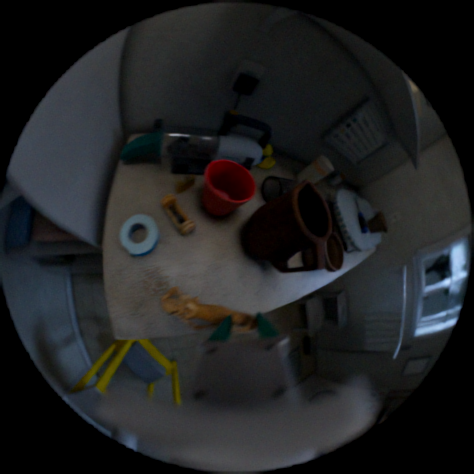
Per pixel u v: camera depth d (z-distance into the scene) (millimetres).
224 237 326
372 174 709
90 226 197
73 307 564
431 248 324
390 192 665
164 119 307
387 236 738
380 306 734
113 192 247
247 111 340
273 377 60
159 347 813
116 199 247
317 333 1371
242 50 130
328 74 161
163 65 134
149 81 166
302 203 263
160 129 226
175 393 420
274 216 227
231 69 190
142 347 647
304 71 176
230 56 148
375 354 598
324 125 381
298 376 1132
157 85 188
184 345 897
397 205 623
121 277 215
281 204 216
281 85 241
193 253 288
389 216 705
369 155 494
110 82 89
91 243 206
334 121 351
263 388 52
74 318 524
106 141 202
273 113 350
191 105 287
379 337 472
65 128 54
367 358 661
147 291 230
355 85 156
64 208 109
